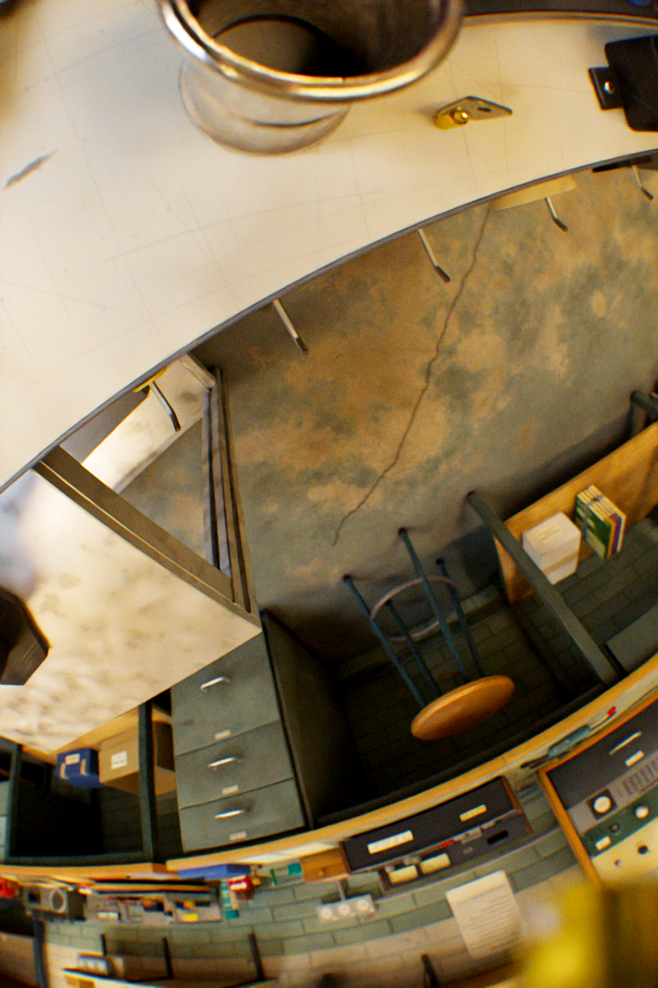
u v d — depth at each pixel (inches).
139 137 4.40
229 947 40.43
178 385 33.87
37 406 6.25
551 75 4.64
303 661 60.92
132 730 59.47
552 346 46.96
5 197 4.23
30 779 79.53
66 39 3.03
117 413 29.83
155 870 34.88
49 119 3.77
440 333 43.02
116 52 3.45
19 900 52.05
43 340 5.70
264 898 46.29
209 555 19.51
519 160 5.66
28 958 39.10
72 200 4.65
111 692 17.21
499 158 5.61
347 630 68.20
